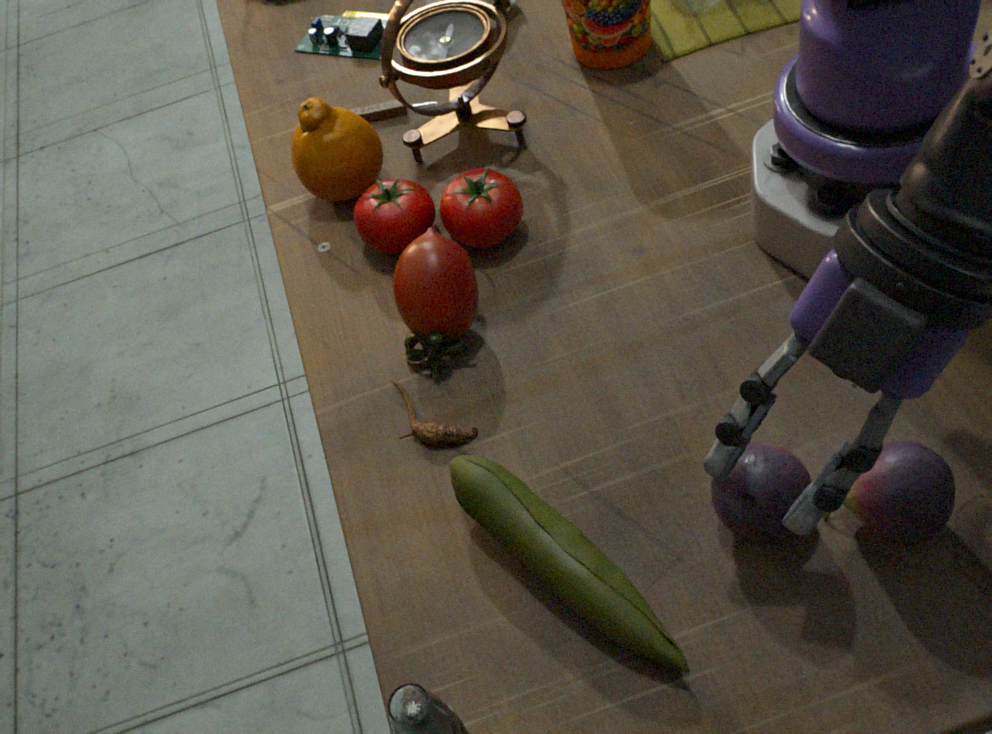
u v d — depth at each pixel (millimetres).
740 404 481
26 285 2123
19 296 2107
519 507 561
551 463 620
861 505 529
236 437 1772
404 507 621
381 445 652
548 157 787
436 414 659
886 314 392
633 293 689
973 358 608
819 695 508
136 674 1533
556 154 788
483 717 534
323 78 907
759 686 516
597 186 758
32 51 2692
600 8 788
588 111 811
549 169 779
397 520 616
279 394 1813
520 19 904
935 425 586
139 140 2358
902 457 520
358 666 1473
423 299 649
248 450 1750
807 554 554
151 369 1909
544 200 759
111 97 2489
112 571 1653
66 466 1806
